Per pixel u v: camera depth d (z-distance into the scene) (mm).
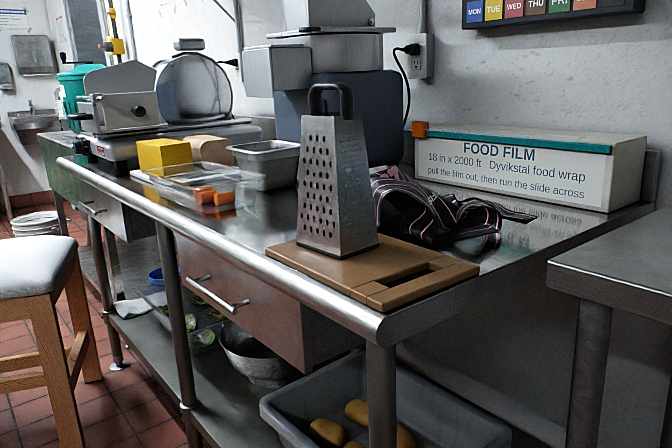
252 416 1447
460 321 1534
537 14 1100
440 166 1251
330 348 851
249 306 931
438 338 1623
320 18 1251
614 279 631
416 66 1417
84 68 2724
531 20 1115
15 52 4739
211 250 942
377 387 719
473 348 1516
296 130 1341
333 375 1436
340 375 1452
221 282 1011
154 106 1656
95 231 2033
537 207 1019
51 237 1850
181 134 1781
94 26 4368
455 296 680
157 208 1161
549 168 1029
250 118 2001
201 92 1971
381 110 1327
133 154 1668
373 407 732
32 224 3120
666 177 1017
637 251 712
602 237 774
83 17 4305
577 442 755
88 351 2073
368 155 1330
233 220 1025
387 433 739
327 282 692
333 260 752
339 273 703
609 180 942
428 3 1383
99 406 1953
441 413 1294
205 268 1062
